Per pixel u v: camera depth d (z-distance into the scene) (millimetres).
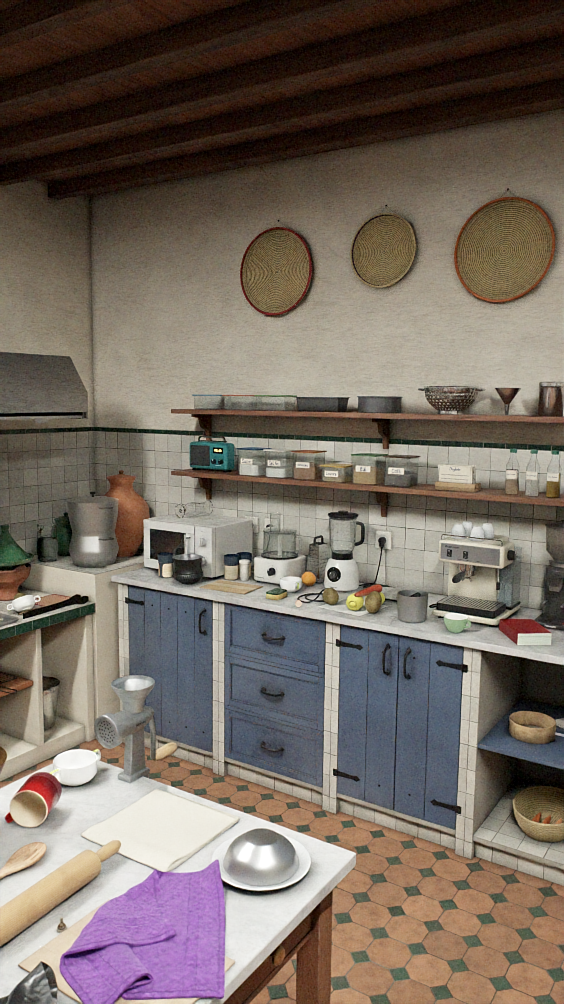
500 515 3535
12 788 1924
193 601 3796
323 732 3465
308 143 3513
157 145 3533
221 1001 1280
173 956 1338
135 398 4666
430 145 3535
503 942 2661
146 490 4692
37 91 2899
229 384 4281
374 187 3702
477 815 3156
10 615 3777
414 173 3589
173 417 4522
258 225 4073
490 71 2711
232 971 1318
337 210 3819
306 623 3456
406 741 3244
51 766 2041
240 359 4224
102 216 4658
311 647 3460
